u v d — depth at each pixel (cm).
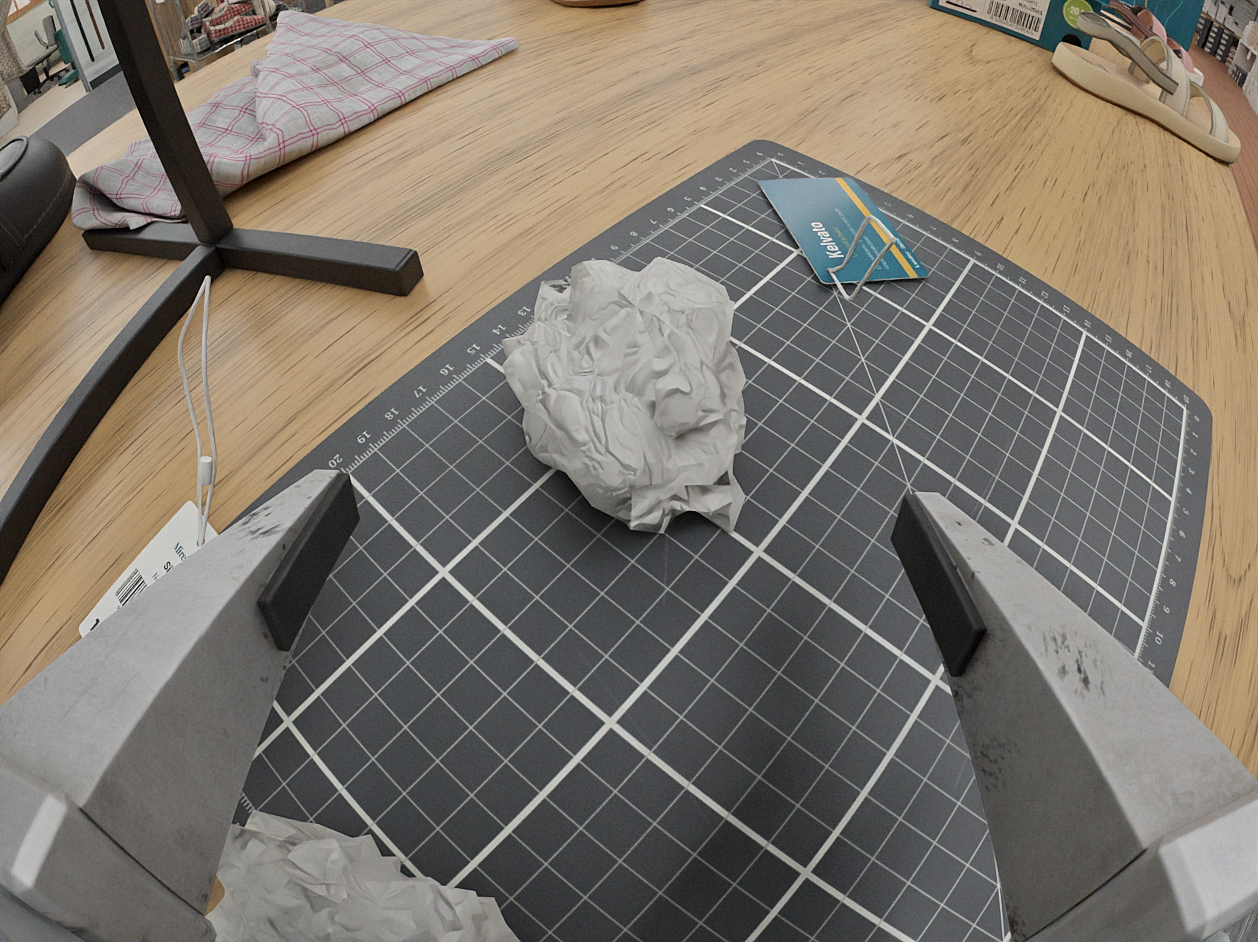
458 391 16.7
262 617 7.5
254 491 15.4
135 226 21.3
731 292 18.7
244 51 39.6
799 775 11.4
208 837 5.6
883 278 18.9
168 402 17.3
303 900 6.7
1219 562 13.4
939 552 8.6
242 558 7.5
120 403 17.4
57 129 281.1
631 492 12.5
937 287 19.1
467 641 13.0
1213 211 26.1
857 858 10.3
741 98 27.2
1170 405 16.5
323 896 6.8
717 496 13.2
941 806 10.7
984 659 7.2
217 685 6.3
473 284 19.4
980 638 7.3
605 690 12.4
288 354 18.1
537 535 14.4
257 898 6.7
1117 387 16.8
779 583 13.6
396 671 12.6
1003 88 31.7
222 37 190.3
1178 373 17.6
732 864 10.5
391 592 13.6
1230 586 12.9
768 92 27.7
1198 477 14.8
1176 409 16.4
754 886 10.2
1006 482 14.9
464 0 40.0
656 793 11.3
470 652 12.9
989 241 21.1
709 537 14.3
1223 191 28.6
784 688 12.4
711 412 11.9
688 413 11.8
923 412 16.2
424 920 7.0
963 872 9.9
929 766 11.2
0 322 21.3
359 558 14.1
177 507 15.1
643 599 13.5
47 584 13.6
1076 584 13.2
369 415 16.3
